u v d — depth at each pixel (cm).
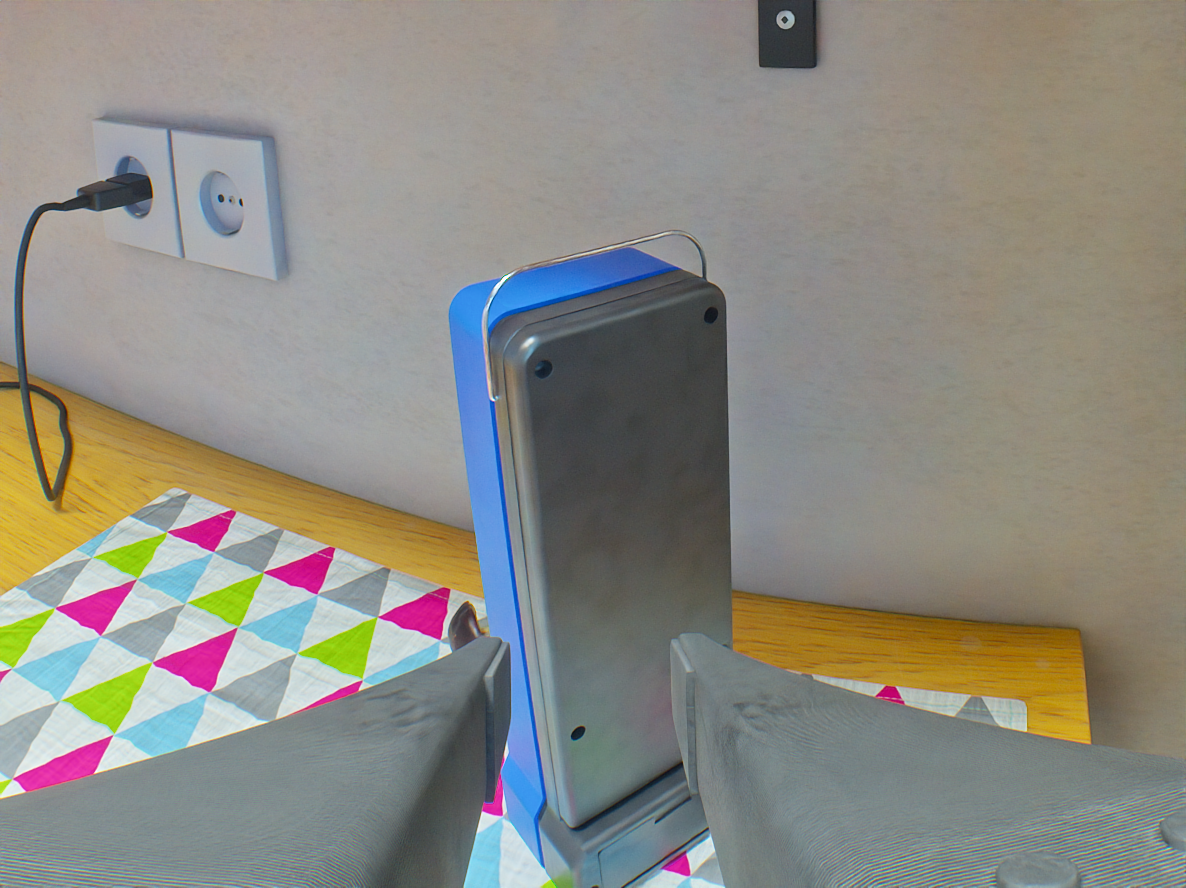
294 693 30.6
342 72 44.1
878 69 36.3
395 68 43.0
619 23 39.4
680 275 25.8
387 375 44.7
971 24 35.1
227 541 40.4
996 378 35.6
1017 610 35.7
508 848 24.3
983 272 35.5
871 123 36.5
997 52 34.9
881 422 37.1
